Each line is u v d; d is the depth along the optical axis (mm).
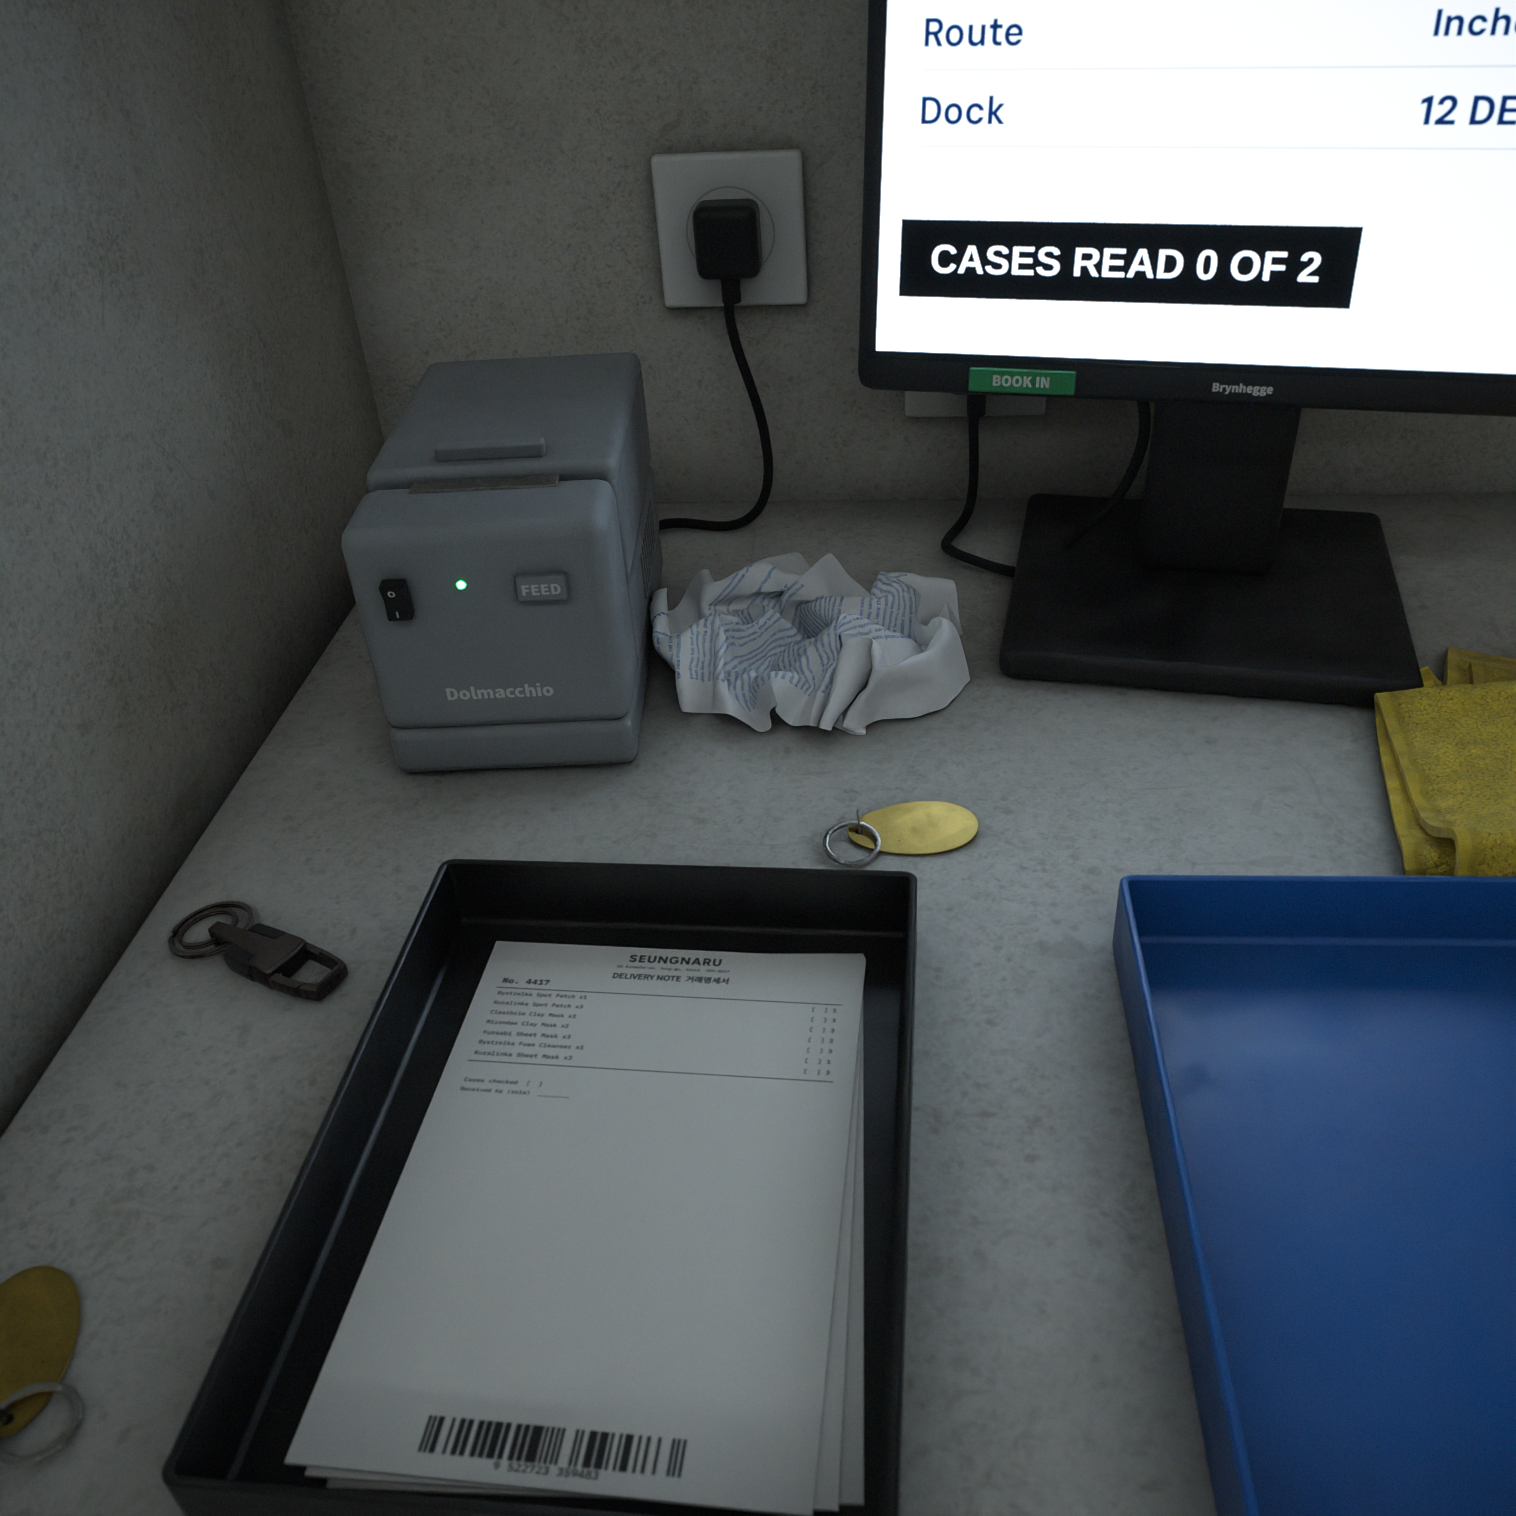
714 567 819
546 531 582
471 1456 385
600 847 611
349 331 835
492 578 594
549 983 534
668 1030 510
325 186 799
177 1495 358
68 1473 395
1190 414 696
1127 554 767
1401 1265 420
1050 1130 473
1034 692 692
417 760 650
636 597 677
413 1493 381
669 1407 393
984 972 536
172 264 636
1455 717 622
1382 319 609
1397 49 568
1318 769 628
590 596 599
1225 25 579
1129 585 739
